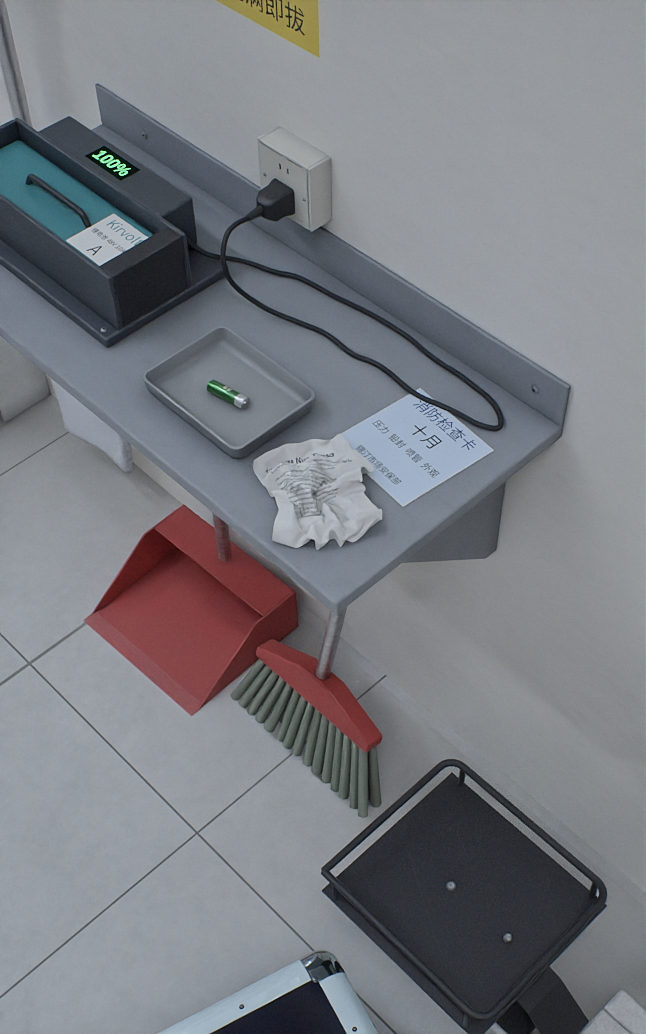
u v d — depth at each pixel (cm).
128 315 151.2
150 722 210.6
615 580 152.4
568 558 157.0
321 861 195.1
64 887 193.4
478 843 163.7
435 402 144.3
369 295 155.3
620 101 112.2
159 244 149.0
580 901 158.7
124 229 154.2
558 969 184.2
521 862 162.0
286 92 146.3
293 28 138.6
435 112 130.1
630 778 175.6
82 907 191.4
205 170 166.7
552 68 115.7
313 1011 163.3
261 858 195.6
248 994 164.8
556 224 126.4
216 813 200.3
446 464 139.3
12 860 196.3
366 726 192.2
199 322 154.3
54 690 214.8
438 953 155.1
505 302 138.7
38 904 191.9
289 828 198.5
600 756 178.2
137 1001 182.7
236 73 151.3
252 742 207.9
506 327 141.0
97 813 200.8
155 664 217.1
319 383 147.5
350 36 133.1
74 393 148.8
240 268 160.2
